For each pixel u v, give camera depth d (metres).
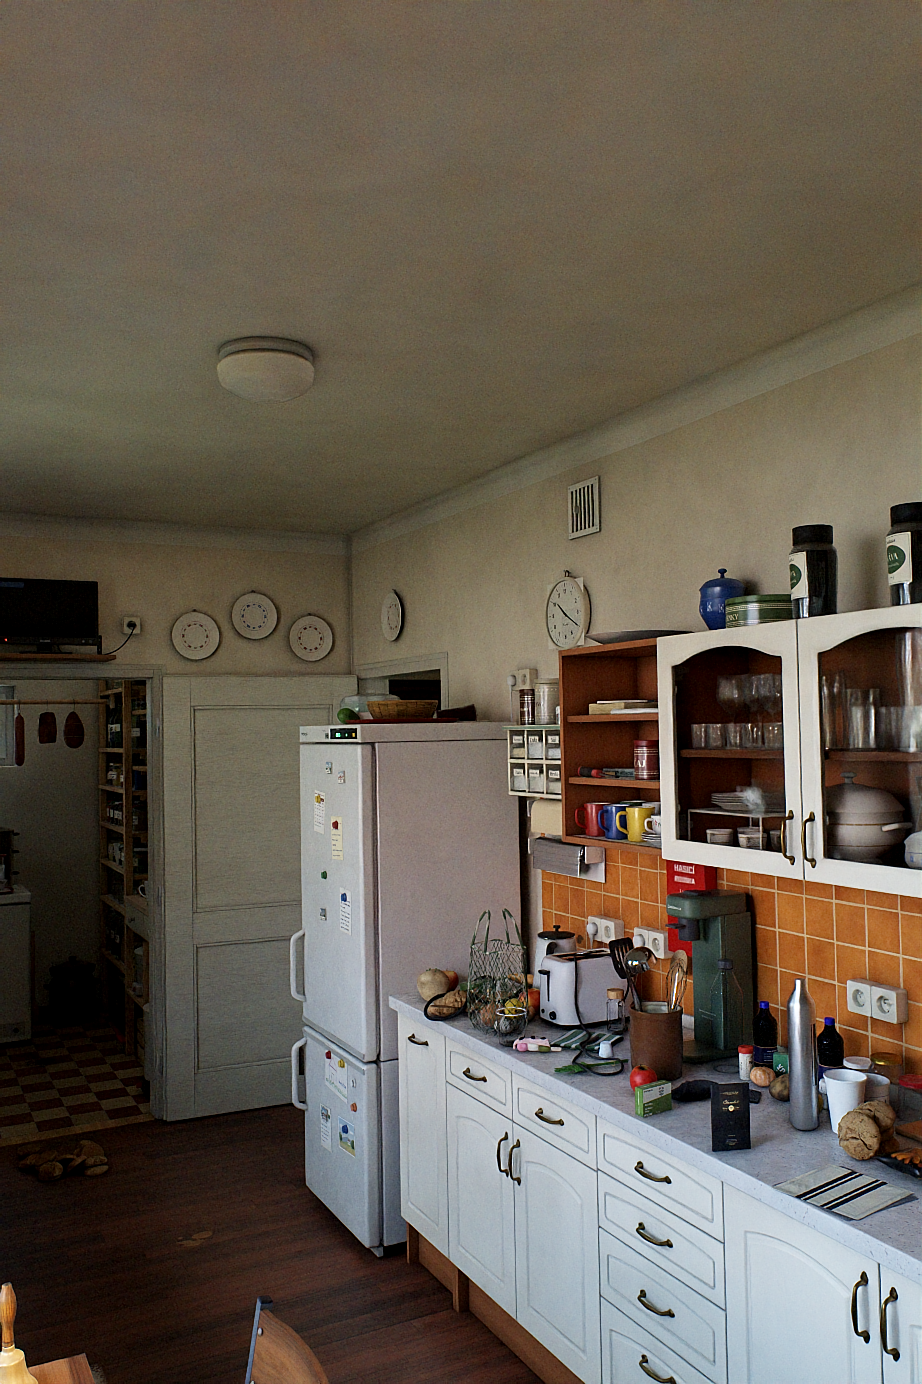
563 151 1.900
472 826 3.889
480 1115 3.169
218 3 1.499
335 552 5.563
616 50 1.619
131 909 5.950
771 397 2.955
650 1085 2.523
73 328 2.682
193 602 5.227
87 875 7.064
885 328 2.621
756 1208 2.172
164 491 4.504
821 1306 2.023
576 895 3.774
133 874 6.211
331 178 1.978
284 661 5.420
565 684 3.332
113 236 2.192
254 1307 3.389
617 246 2.281
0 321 2.628
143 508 4.832
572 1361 2.750
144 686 6.213
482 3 1.509
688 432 3.258
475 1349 3.137
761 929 2.983
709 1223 2.295
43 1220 4.026
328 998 3.957
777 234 2.239
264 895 5.229
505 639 4.210
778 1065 2.754
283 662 5.417
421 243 2.250
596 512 3.658
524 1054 2.995
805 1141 2.335
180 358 2.911
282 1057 5.234
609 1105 2.580
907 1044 2.561
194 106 1.744
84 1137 4.851
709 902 2.914
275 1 1.497
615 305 2.601
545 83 1.699
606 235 2.229
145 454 3.903
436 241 2.242
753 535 3.017
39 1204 4.165
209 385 3.141
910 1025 2.553
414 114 1.778
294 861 5.291
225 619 5.294
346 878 3.803
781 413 2.923
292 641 5.419
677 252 2.316
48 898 6.953
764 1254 2.153
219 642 5.277
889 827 2.383
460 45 1.600
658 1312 2.406
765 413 2.975
